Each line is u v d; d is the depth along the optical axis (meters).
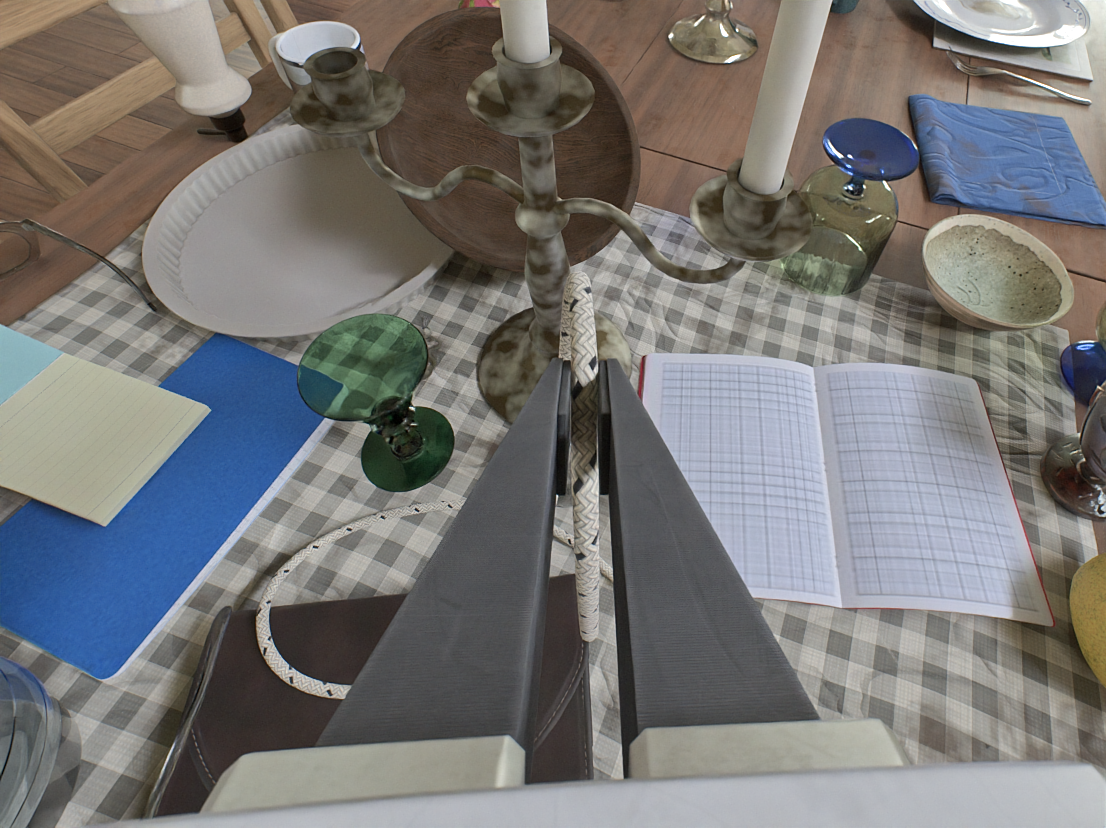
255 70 2.056
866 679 0.403
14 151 0.852
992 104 0.831
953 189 0.697
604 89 0.648
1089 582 0.406
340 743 0.055
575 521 0.156
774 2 0.976
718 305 0.590
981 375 0.556
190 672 0.388
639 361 0.547
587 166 0.659
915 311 0.598
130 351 0.525
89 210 0.623
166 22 0.571
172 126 1.855
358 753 0.051
